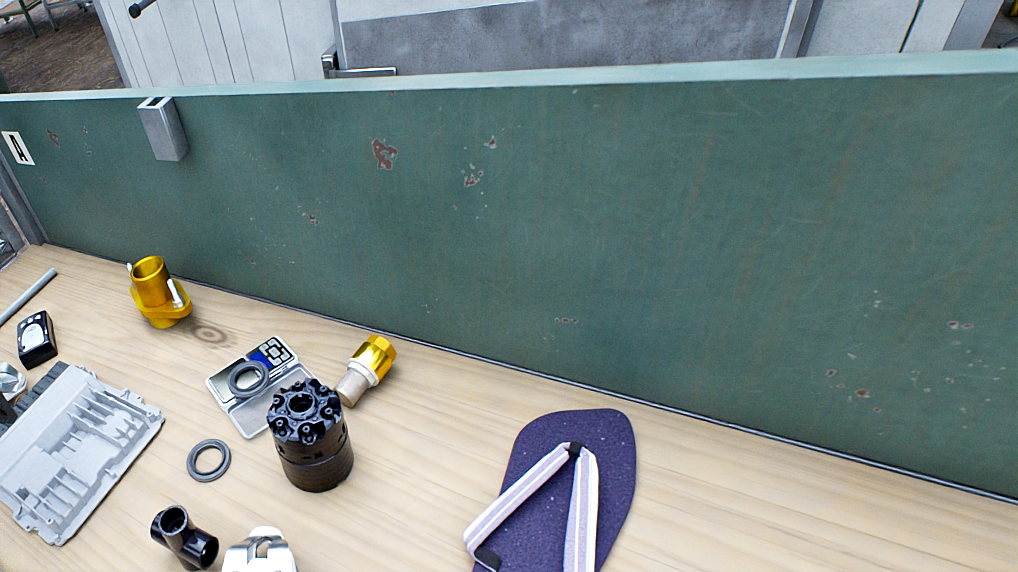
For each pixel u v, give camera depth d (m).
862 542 0.438
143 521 0.680
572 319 0.561
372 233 0.655
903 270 0.381
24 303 1.122
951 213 0.350
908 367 0.413
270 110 0.636
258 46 2.175
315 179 0.658
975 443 0.416
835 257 0.399
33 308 1.104
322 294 0.781
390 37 1.739
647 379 0.551
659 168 0.433
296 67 2.127
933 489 0.445
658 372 0.539
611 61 1.425
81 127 0.897
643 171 0.441
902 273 0.382
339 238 0.693
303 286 0.796
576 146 0.460
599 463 0.537
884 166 0.355
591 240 0.500
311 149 0.634
